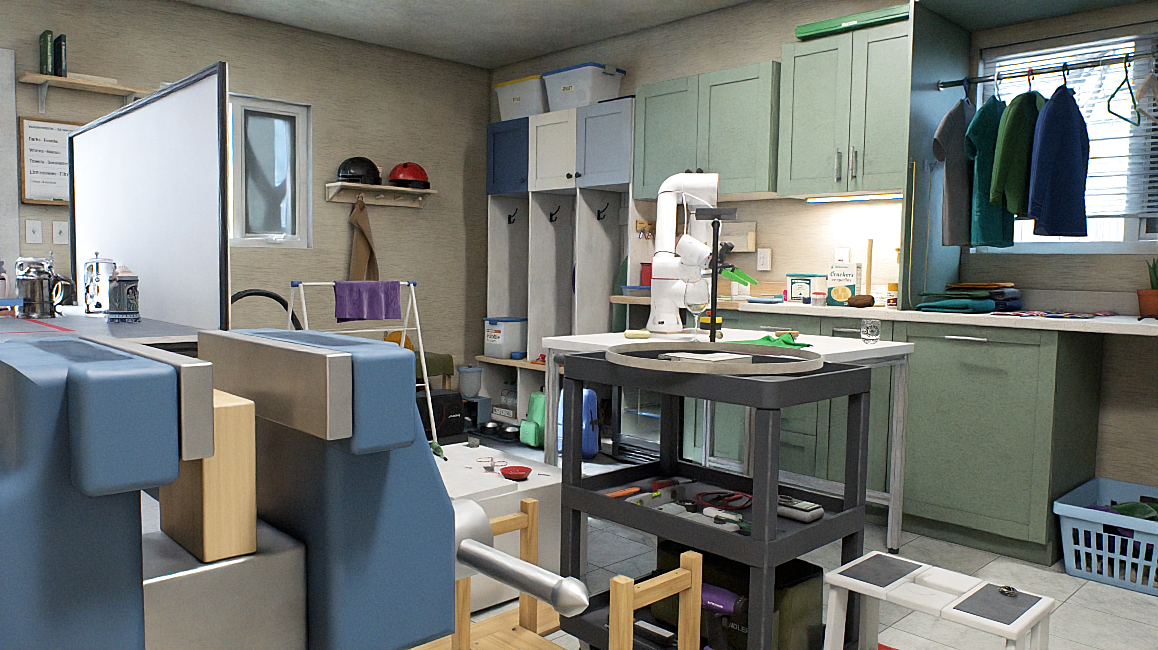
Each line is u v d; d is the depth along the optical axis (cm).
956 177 325.3
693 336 321.6
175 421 20.0
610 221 508.3
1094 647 233.8
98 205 347.3
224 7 464.1
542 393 486.2
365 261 532.5
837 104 372.0
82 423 18.6
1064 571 294.0
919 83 327.7
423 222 573.6
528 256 576.3
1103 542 280.0
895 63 352.6
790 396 169.4
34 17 408.2
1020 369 296.7
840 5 404.0
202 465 23.4
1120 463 324.9
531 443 478.7
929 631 243.5
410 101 560.2
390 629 26.2
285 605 25.2
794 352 213.2
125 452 19.2
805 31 376.4
